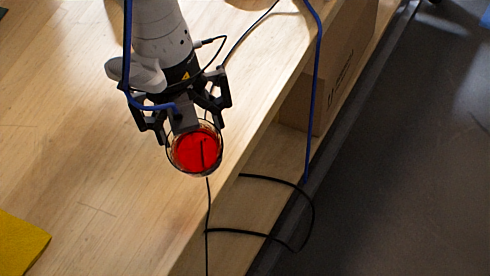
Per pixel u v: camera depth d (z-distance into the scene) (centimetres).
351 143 302.3
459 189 295.0
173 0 158.4
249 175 270.9
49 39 206.2
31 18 208.8
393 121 306.5
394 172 297.5
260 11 210.7
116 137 194.6
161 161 192.1
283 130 279.1
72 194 188.2
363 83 290.0
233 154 193.1
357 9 273.8
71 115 197.0
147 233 184.4
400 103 309.8
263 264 260.9
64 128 195.5
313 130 276.6
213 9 210.8
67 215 186.0
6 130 195.0
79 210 186.5
